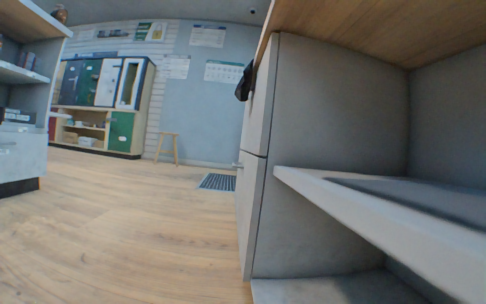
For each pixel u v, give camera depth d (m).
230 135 2.931
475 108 0.216
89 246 0.457
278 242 0.362
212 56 2.886
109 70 2.354
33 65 0.626
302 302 0.288
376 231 0.088
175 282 0.421
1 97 0.620
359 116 0.376
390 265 0.373
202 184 1.668
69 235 0.468
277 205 0.361
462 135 0.246
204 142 2.895
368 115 0.378
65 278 0.292
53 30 0.638
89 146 2.412
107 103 2.367
